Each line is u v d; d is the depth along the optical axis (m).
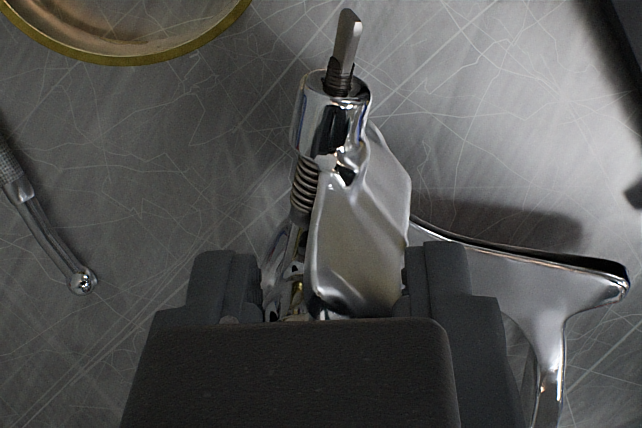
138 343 0.313
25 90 0.295
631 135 0.296
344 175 0.230
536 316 0.288
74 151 0.299
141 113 0.296
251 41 0.291
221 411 0.113
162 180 0.301
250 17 0.289
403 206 0.257
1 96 0.295
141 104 0.296
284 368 0.119
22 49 0.292
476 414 0.165
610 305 0.309
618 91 0.293
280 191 0.301
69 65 0.293
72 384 0.316
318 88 0.226
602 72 0.292
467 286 0.203
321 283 0.214
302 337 0.124
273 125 0.297
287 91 0.294
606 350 0.312
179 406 0.114
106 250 0.306
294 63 0.292
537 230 0.303
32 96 0.295
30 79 0.294
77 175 0.301
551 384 0.292
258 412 0.112
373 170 0.254
